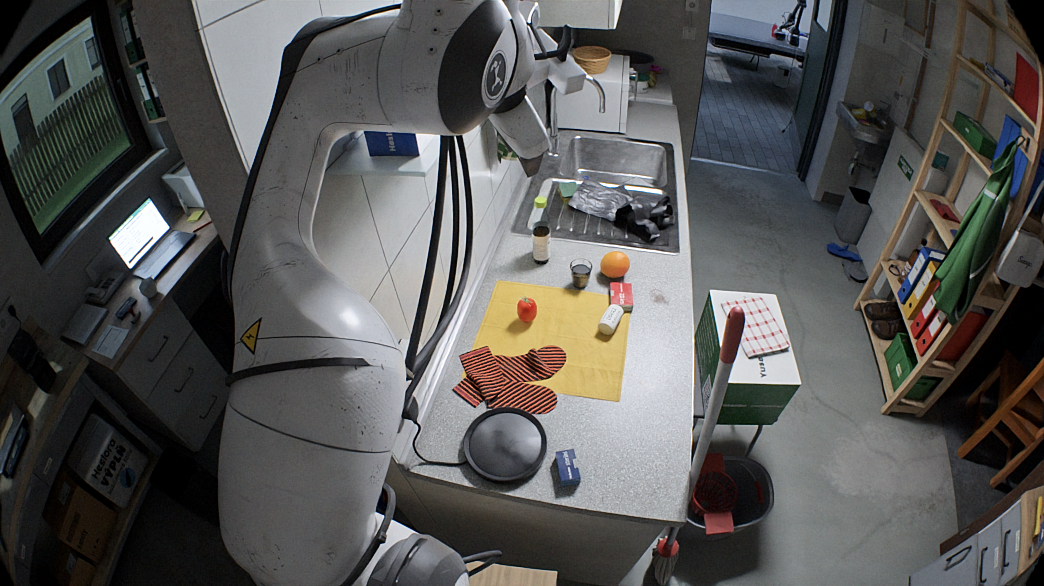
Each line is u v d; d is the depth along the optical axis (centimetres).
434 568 28.7
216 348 234.5
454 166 42.6
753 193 312.0
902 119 208.0
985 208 97.9
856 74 227.4
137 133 182.7
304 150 30.7
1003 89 86.1
